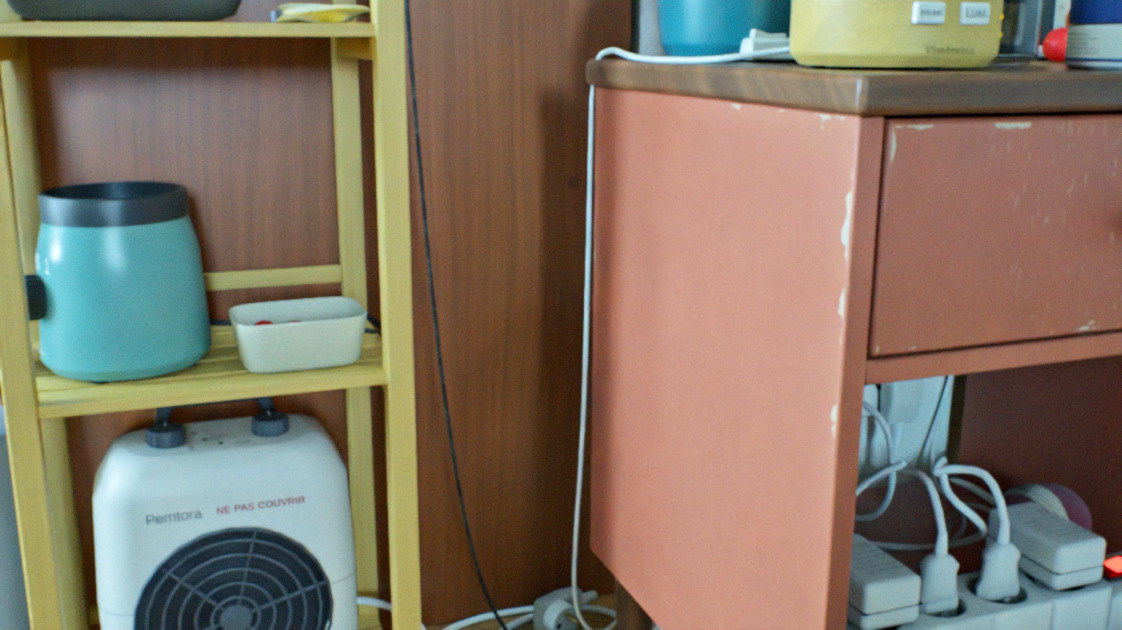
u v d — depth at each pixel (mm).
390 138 784
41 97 907
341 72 946
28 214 887
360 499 1041
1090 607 756
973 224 577
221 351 883
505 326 1097
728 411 688
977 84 543
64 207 770
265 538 853
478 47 1024
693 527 748
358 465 1033
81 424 978
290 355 822
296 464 859
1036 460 967
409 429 839
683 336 740
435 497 1113
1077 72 569
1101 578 789
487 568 1152
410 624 877
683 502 760
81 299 776
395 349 821
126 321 783
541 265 1095
